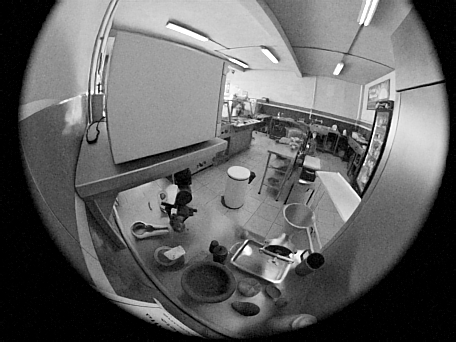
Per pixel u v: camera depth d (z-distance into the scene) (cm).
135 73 18.7
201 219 61.7
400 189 11.6
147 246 33.9
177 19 186.9
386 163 23.8
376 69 175.5
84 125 28.6
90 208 11.4
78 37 10.4
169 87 25.8
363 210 27.0
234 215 156.5
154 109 24.1
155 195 70.7
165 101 25.9
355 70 251.5
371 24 71.3
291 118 532.4
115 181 16.5
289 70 507.5
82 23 9.2
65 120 10.3
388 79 154.7
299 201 186.9
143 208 56.4
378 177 26.5
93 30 22.1
